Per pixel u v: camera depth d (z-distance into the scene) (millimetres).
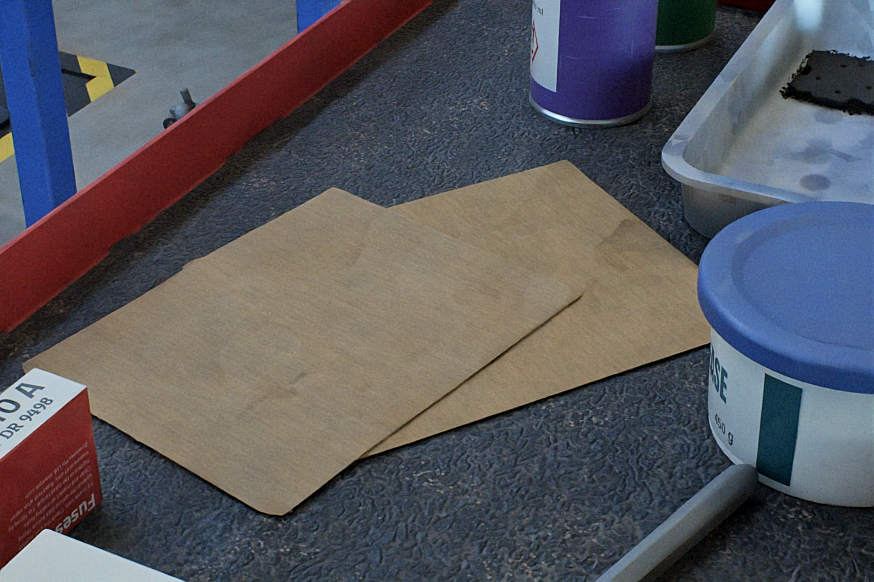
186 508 637
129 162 787
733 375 637
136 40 3008
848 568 610
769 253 659
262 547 619
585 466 658
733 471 634
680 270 774
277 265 775
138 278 771
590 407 690
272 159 865
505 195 831
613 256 784
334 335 728
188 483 650
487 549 618
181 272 769
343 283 763
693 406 691
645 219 815
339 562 612
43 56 1543
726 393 646
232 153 869
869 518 633
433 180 847
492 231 803
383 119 902
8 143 2684
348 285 761
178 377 704
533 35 893
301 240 793
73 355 716
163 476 653
